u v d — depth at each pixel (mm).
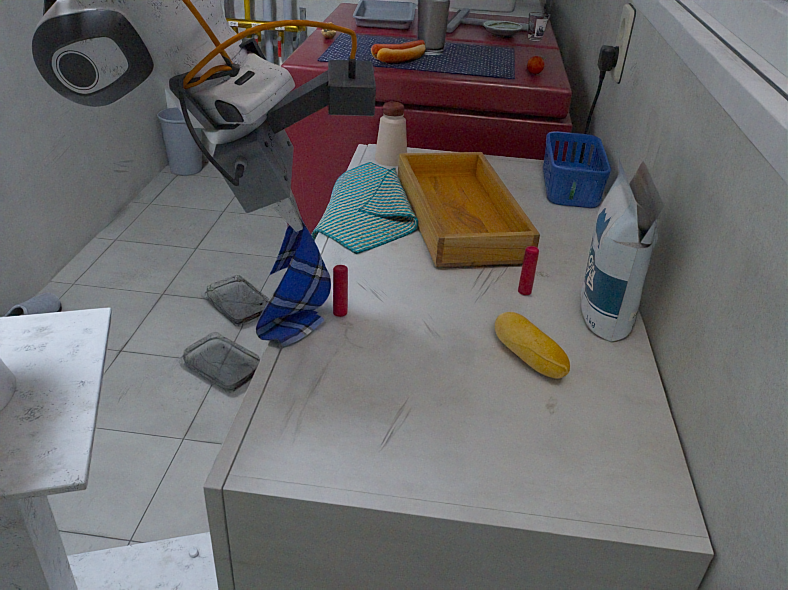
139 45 623
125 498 1559
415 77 1395
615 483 683
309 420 734
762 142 615
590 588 666
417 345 852
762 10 779
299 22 619
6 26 1921
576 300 954
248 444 701
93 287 2251
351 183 1225
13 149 2009
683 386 755
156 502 1554
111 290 2242
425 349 846
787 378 533
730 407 630
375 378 796
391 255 1031
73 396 860
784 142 573
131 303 2187
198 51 637
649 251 809
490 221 1111
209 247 2501
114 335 2048
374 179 1243
